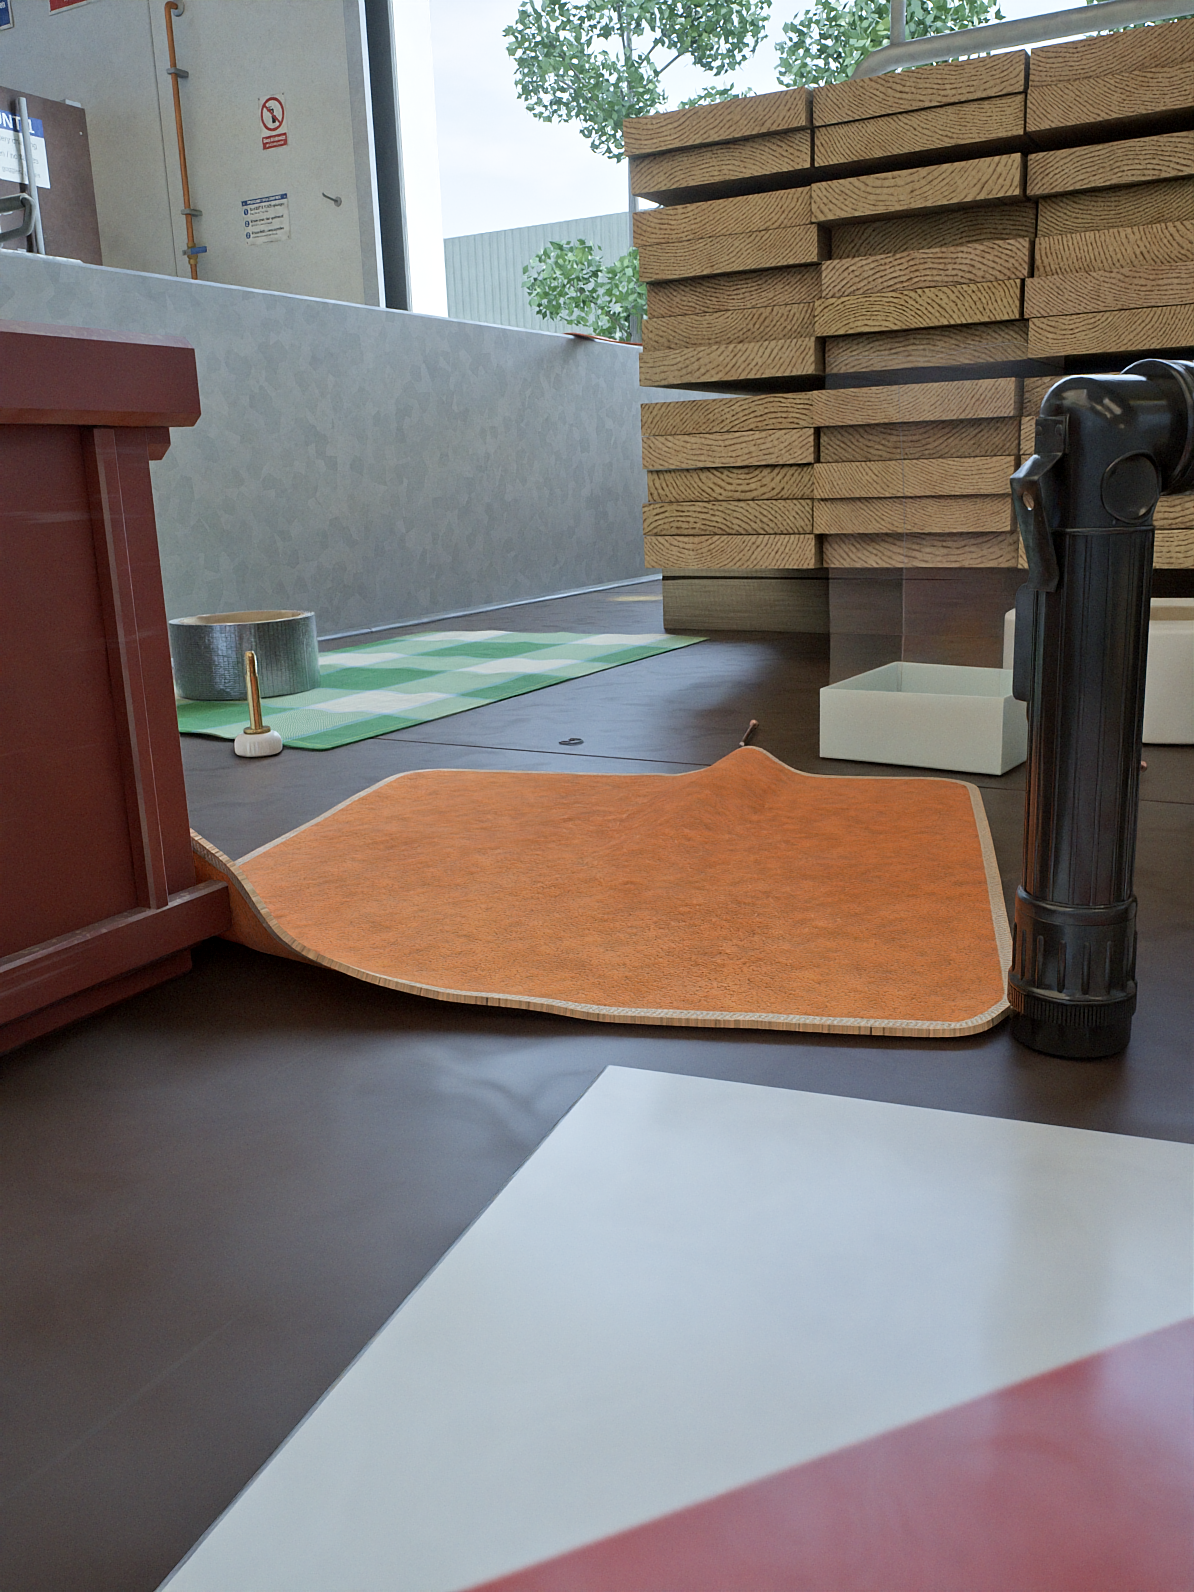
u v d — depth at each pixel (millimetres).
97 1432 189
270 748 666
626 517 1691
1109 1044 293
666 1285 213
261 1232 238
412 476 1300
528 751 659
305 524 1173
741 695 799
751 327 852
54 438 312
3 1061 315
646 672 908
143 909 342
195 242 4695
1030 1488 168
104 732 332
